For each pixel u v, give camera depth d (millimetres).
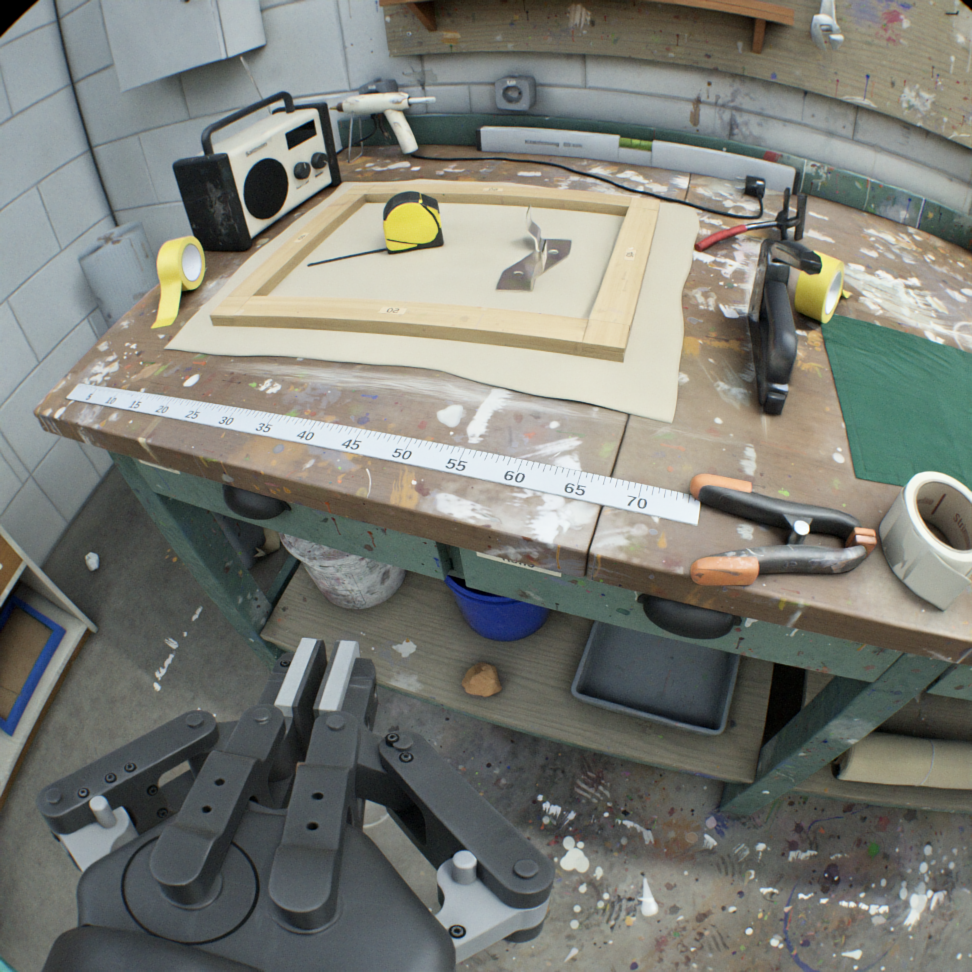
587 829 1100
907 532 399
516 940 113
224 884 99
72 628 1362
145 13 783
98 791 112
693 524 465
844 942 857
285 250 771
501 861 113
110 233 1372
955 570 374
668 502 479
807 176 875
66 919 908
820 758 755
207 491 721
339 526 665
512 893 106
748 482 459
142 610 1465
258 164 773
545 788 1161
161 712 1280
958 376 574
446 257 745
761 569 424
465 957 103
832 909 912
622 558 452
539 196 823
